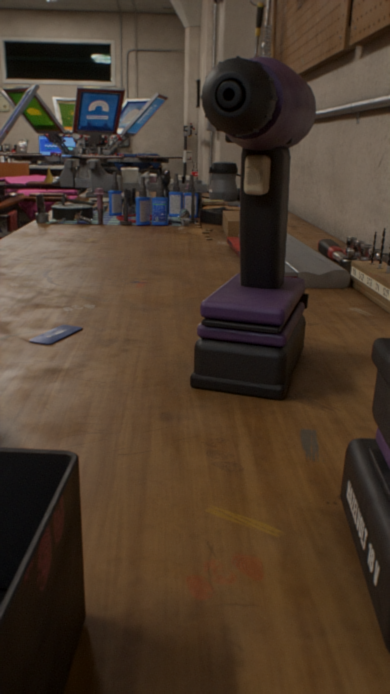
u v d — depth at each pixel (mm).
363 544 253
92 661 219
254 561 274
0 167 6242
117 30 9054
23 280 819
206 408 433
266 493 328
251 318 440
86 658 221
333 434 398
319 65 1414
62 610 197
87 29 9034
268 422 413
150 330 612
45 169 9109
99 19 8997
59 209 1439
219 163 1778
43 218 1398
